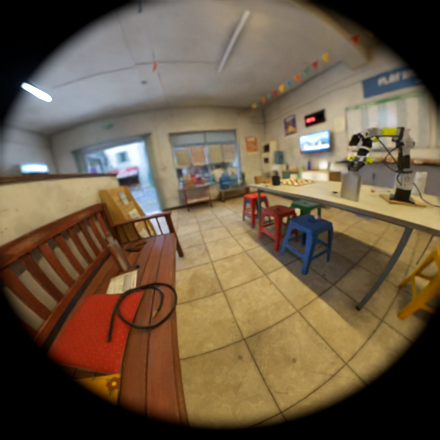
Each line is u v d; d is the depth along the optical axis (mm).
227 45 1082
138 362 241
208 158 3500
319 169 2220
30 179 357
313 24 531
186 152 3286
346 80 1227
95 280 621
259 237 1571
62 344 191
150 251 966
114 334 294
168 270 734
